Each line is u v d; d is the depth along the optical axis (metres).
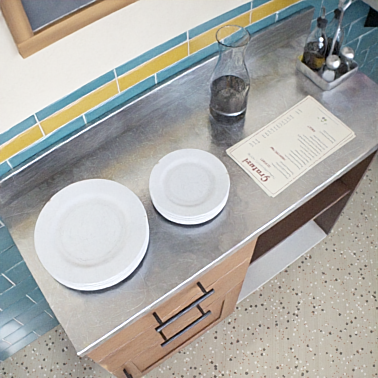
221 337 1.708
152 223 0.947
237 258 1.060
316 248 1.818
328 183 0.962
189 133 1.041
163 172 0.950
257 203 0.939
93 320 0.869
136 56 0.900
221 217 0.934
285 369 1.622
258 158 0.984
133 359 1.258
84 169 1.031
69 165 1.033
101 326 0.862
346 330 1.653
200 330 1.558
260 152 0.991
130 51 0.878
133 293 0.884
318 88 1.062
